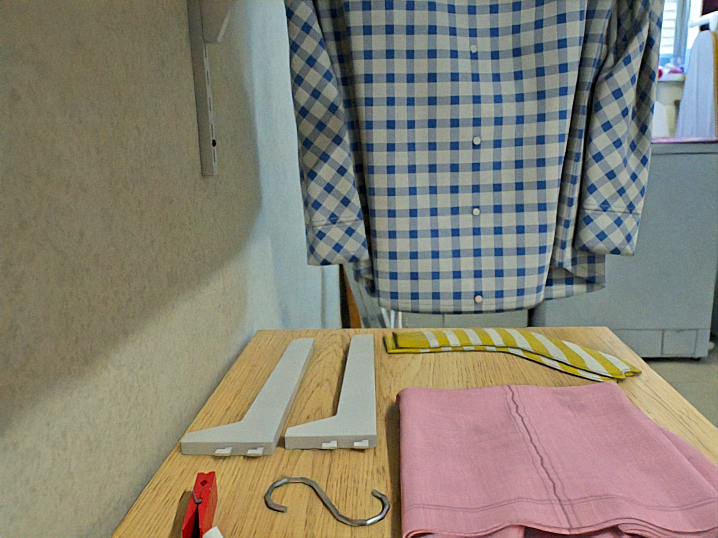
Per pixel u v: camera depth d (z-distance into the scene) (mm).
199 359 574
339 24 785
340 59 788
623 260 2391
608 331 715
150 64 470
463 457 429
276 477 428
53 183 335
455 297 824
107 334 394
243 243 743
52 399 331
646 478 395
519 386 520
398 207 800
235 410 536
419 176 799
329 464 443
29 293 312
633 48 733
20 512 302
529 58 765
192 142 563
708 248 2360
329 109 780
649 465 407
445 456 428
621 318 2446
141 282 447
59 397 338
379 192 797
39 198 322
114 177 407
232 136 701
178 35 531
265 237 866
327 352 673
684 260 2376
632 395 542
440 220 811
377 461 445
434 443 443
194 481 426
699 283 2394
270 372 621
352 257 820
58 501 335
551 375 591
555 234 814
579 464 401
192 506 361
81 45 367
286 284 1021
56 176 338
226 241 670
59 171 341
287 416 518
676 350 2463
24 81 310
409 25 757
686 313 2425
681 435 469
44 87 328
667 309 2426
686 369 2403
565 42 738
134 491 430
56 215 337
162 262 488
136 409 436
